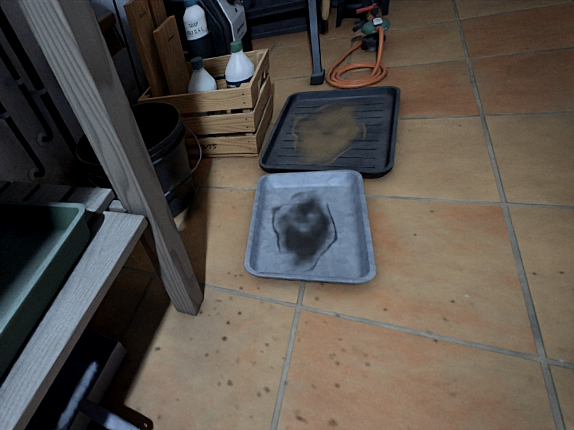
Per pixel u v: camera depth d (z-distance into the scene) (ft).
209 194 3.003
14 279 1.441
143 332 2.219
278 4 4.570
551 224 1.897
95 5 3.557
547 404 1.390
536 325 1.594
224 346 1.984
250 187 2.900
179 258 1.833
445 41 3.570
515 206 2.038
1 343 1.083
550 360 1.489
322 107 3.361
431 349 1.652
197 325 2.134
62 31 0.987
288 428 1.606
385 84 3.356
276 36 5.137
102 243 1.448
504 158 2.303
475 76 3.013
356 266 2.070
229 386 1.820
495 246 1.907
